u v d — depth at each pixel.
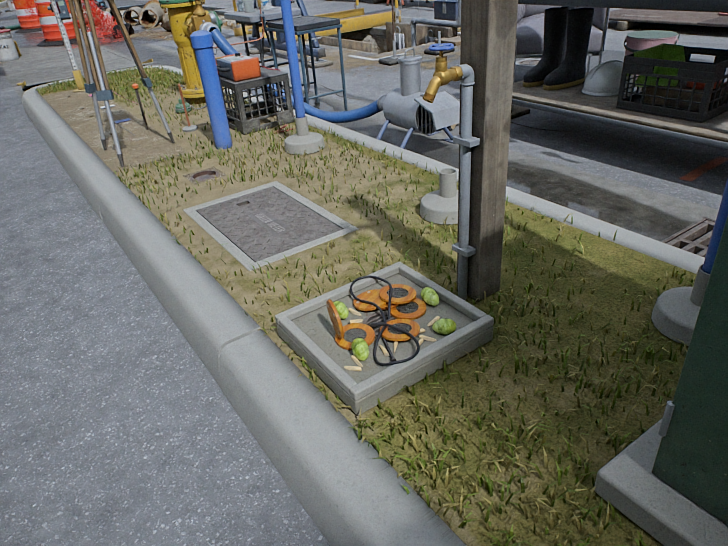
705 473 0.861
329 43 6.500
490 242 1.465
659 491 0.926
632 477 0.953
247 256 1.883
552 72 3.047
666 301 1.382
